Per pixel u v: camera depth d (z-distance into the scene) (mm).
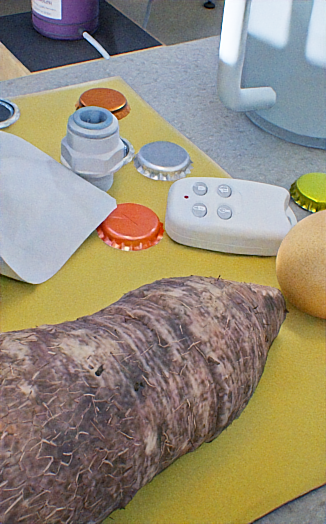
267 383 270
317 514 233
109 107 396
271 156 390
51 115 397
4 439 170
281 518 231
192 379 210
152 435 200
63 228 311
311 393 268
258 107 380
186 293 227
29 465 172
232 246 318
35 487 172
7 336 198
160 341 211
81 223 315
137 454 196
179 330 214
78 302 293
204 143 394
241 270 316
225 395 218
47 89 423
